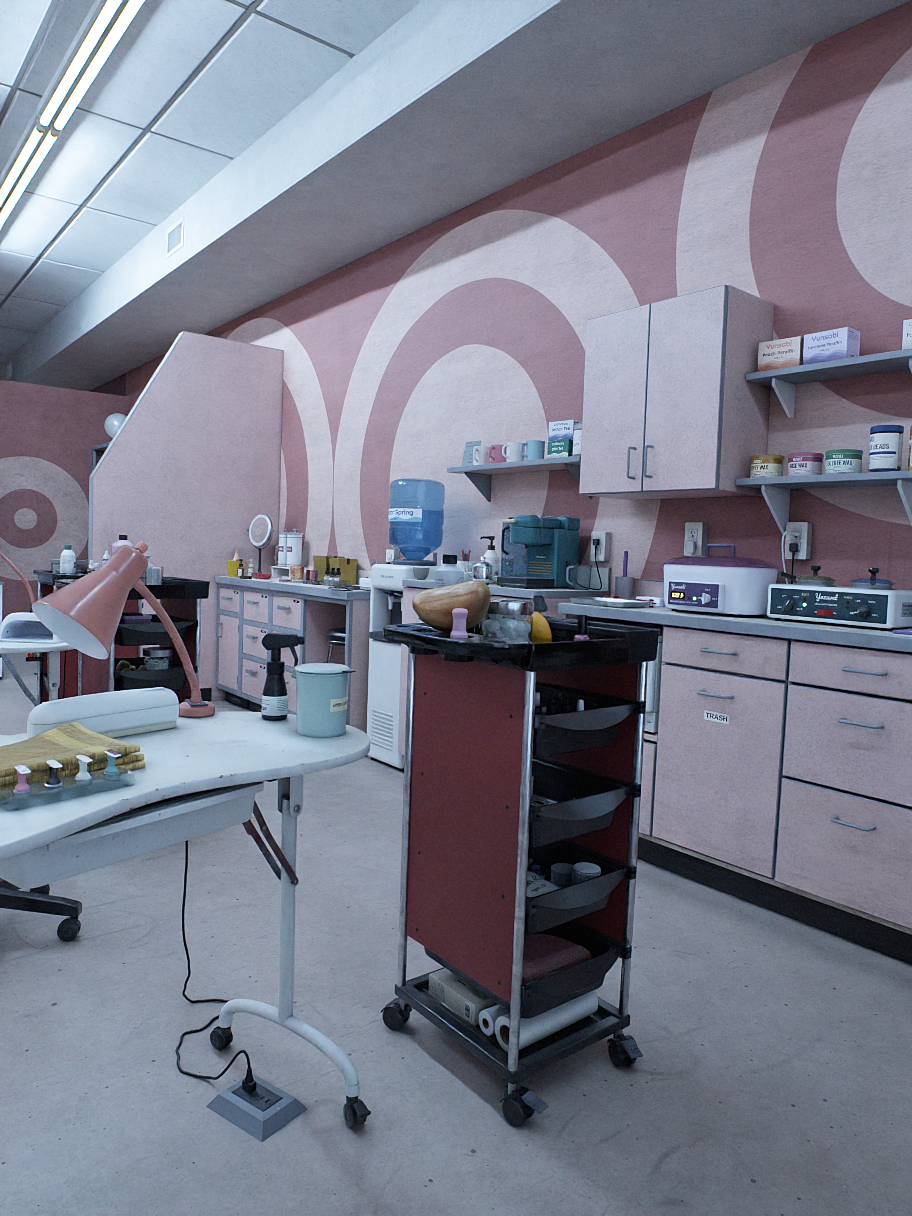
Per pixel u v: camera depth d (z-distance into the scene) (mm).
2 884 2121
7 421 7467
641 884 2586
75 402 7822
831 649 2201
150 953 2028
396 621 3997
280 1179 1307
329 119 3519
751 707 2392
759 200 2741
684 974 2024
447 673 1615
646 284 3120
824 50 2548
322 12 3068
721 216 2857
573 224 3413
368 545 4675
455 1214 1249
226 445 5278
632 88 2886
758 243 2747
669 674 2621
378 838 2920
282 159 3869
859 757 2142
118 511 4887
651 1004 1881
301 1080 1563
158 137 4084
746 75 2768
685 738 2574
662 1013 1844
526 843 1439
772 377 2563
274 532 5531
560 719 1474
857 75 2468
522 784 1434
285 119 3845
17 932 2099
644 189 3120
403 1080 1576
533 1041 1549
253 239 4489
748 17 2462
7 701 5052
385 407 4529
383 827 3038
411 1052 1668
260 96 3672
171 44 3292
